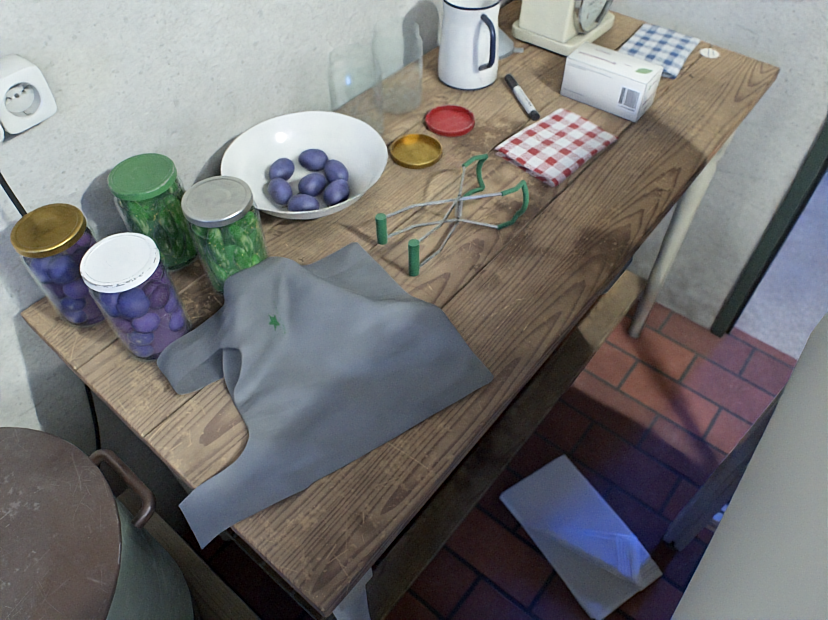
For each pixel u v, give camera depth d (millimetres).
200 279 860
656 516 1504
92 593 597
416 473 669
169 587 787
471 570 1429
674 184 976
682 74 1198
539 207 942
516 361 762
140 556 711
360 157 977
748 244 1613
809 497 441
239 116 995
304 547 619
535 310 813
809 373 738
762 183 1488
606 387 1744
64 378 974
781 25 1252
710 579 600
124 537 677
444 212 936
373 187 976
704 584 613
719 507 1236
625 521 1498
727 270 1704
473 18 1049
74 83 760
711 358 1803
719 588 542
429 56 1236
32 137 751
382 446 690
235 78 951
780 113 1361
